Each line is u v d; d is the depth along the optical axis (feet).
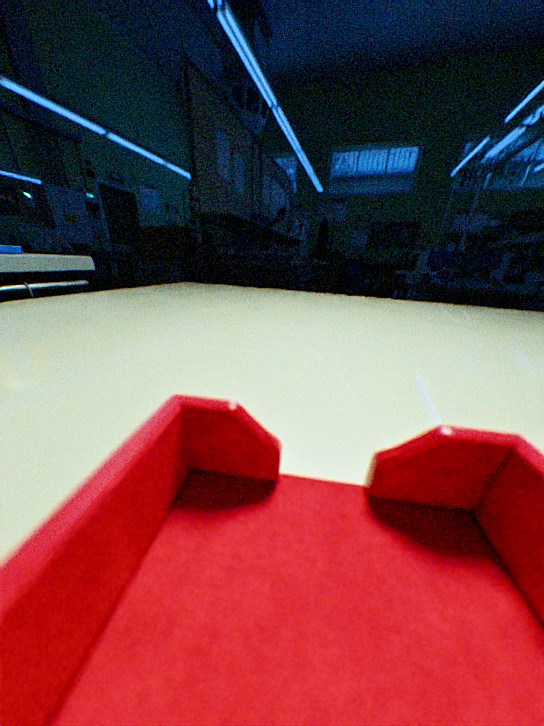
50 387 0.462
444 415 0.430
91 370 0.535
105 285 10.021
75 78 12.960
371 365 0.629
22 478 0.275
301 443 0.349
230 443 0.246
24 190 11.883
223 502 0.242
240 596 0.174
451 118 16.476
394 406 0.451
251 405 0.434
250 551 0.202
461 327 1.082
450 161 17.341
